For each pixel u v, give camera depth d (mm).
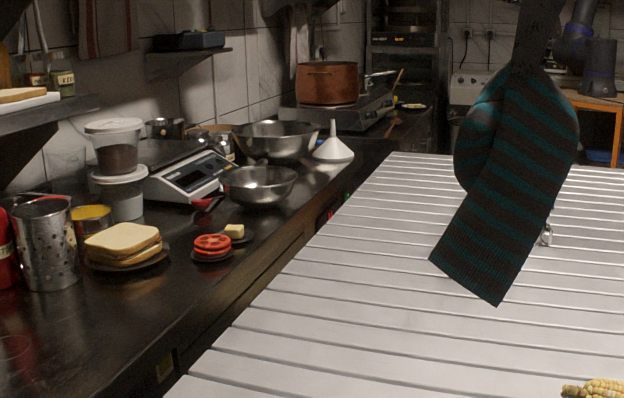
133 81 1510
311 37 2811
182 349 841
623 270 891
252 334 747
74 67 1284
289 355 698
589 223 1104
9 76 950
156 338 717
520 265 389
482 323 756
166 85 1665
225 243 947
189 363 864
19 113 840
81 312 777
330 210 1488
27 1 913
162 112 1660
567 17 3790
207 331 914
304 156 1626
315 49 2809
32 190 1181
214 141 1435
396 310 800
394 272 919
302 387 635
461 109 3684
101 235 941
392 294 847
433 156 1651
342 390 628
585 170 1492
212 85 1929
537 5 339
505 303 807
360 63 3744
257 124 1650
